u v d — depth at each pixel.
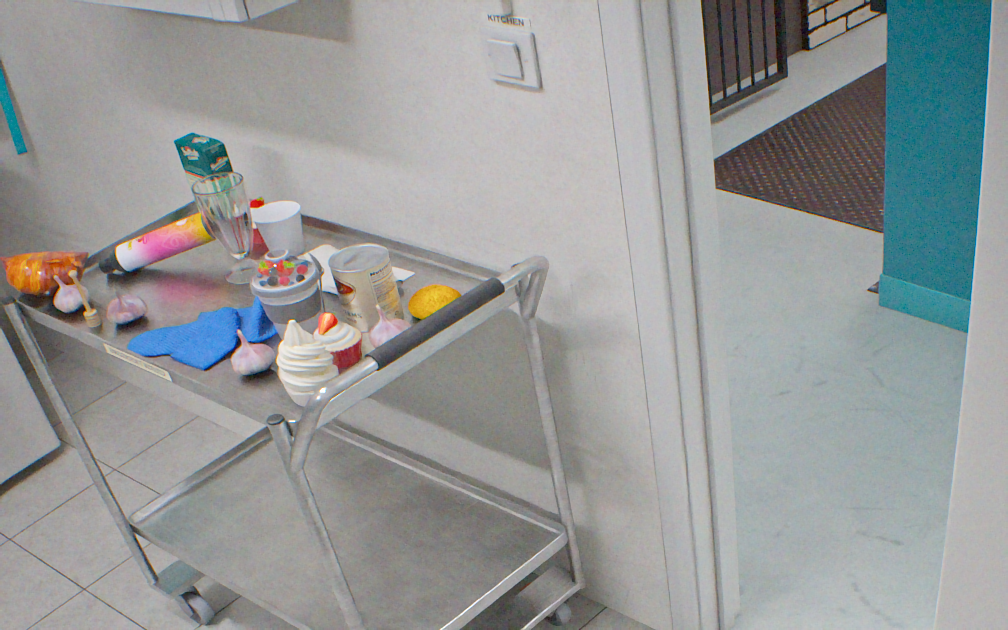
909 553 2.521
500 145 1.766
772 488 2.693
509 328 2.064
